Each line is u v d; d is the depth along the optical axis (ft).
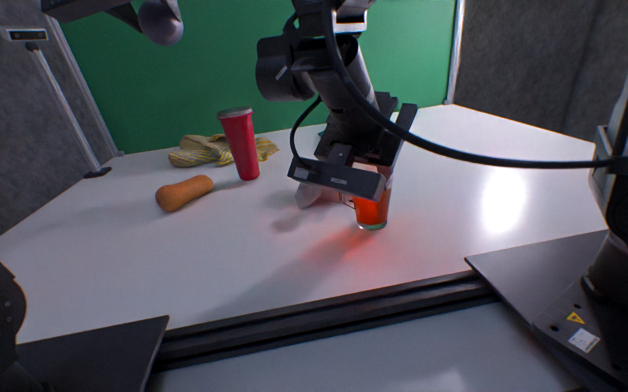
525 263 1.064
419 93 3.803
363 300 1.043
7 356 0.653
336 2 0.794
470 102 4.532
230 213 1.932
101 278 1.484
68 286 1.460
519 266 1.055
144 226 1.919
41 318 1.284
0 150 3.929
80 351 0.962
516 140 2.457
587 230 1.355
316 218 1.743
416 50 3.547
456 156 0.552
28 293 1.449
